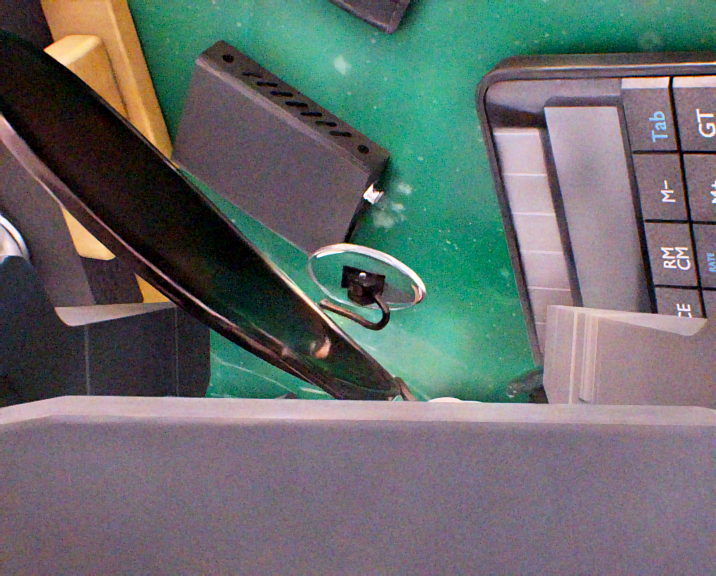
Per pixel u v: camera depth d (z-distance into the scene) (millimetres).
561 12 386
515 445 61
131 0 466
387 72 428
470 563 63
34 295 113
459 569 63
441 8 405
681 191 376
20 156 138
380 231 467
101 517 62
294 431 61
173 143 494
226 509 62
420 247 462
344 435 61
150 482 61
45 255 515
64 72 176
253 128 452
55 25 477
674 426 61
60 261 513
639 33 378
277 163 455
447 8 404
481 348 474
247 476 61
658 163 374
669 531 62
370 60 429
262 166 460
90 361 128
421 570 63
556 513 62
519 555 62
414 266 468
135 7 467
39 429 61
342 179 445
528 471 61
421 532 62
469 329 471
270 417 61
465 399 491
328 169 445
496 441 61
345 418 61
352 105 443
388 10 410
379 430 61
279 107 443
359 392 153
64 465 61
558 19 388
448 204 445
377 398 156
